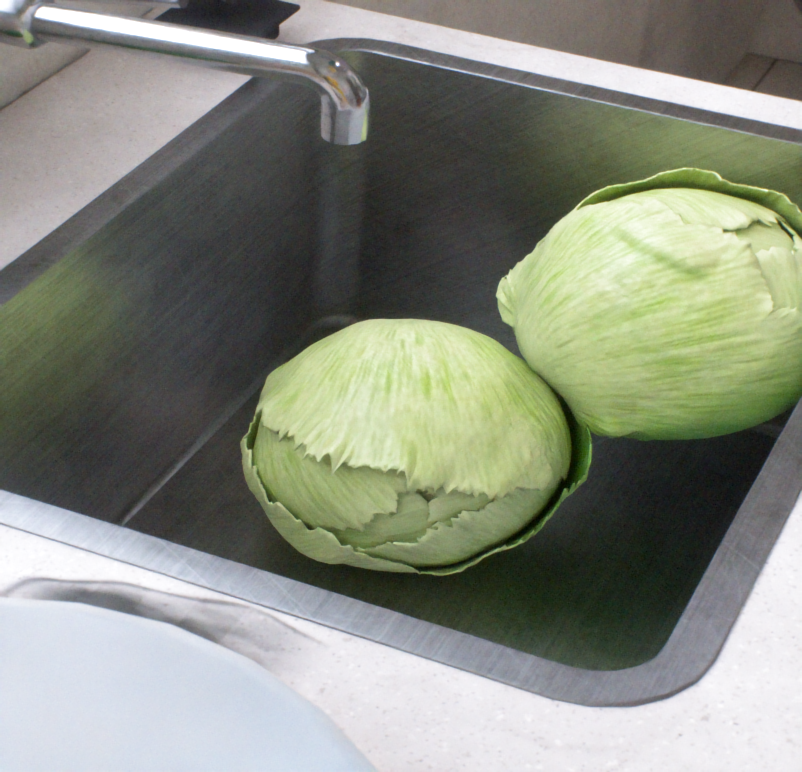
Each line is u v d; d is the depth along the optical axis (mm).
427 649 553
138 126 819
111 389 820
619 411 799
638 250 768
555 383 817
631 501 918
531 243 940
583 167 889
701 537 897
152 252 800
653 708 540
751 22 2534
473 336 814
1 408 730
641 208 782
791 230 812
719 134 842
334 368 792
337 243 992
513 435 785
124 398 838
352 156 943
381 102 910
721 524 906
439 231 961
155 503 900
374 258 996
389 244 983
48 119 820
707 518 910
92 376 796
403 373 779
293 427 783
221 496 907
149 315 825
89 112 827
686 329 761
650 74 883
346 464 778
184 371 891
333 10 927
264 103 847
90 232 740
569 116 869
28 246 733
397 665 550
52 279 725
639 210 781
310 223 966
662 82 877
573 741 528
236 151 839
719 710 541
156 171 783
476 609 848
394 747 523
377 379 778
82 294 754
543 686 543
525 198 919
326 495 787
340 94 656
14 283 707
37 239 737
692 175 825
